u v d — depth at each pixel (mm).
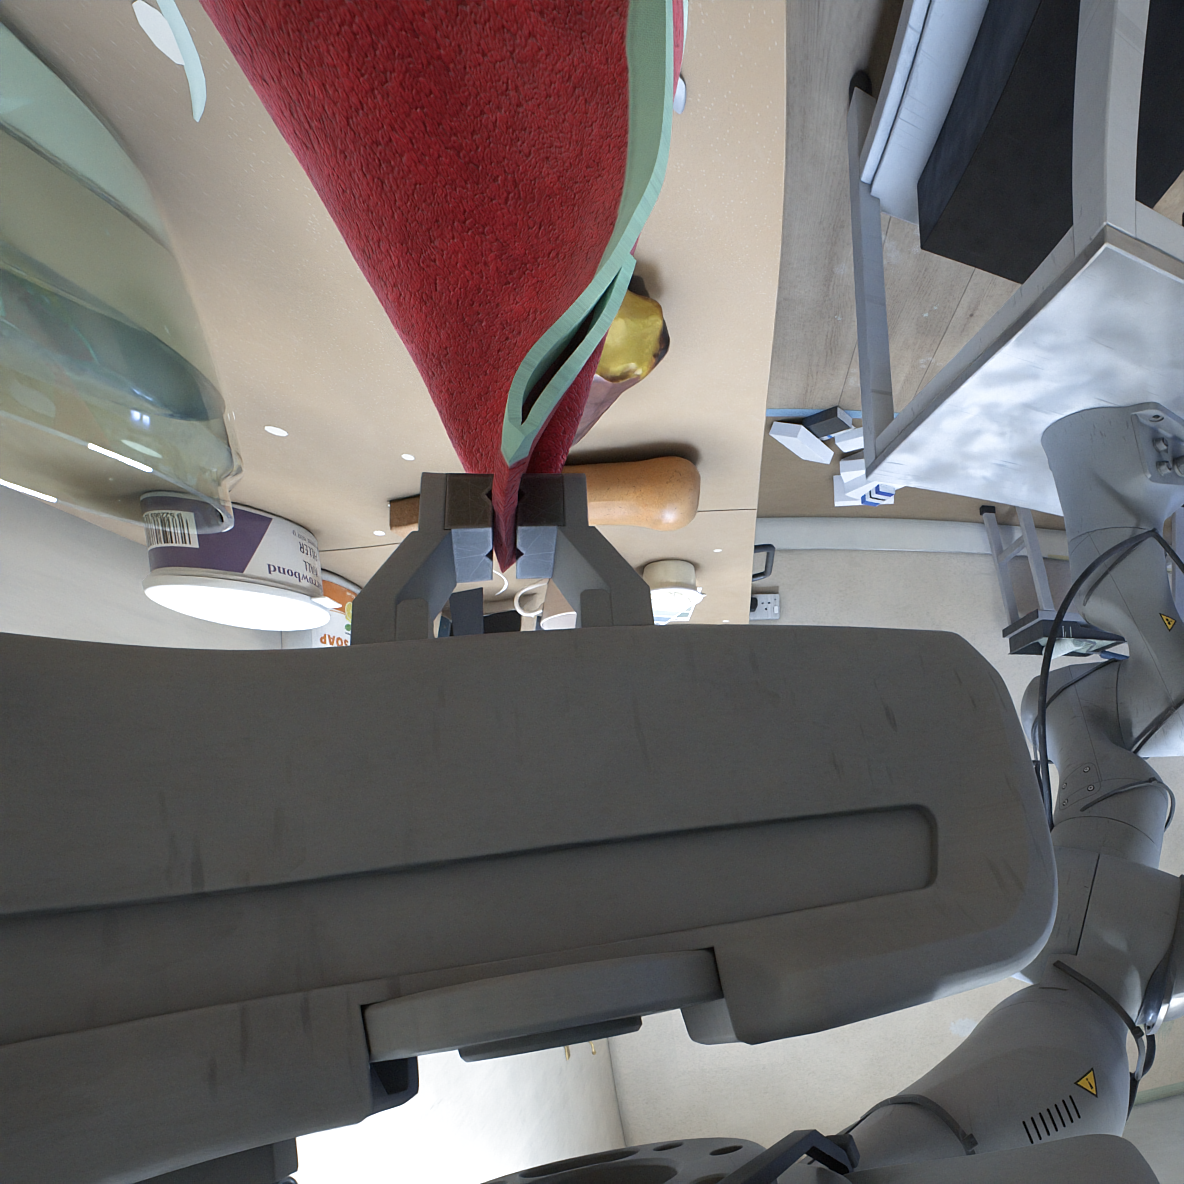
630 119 108
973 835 126
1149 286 433
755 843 112
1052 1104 321
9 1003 64
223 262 250
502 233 113
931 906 118
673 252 248
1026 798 130
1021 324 492
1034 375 564
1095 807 593
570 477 120
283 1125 69
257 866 74
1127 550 643
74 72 208
